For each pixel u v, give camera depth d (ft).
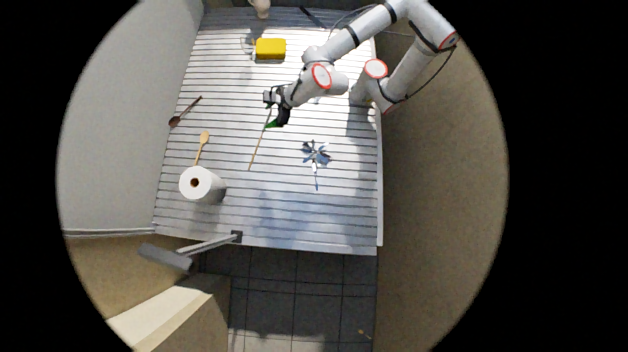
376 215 3.184
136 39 2.438
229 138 3.540
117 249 2.609
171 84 3.482
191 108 3.696
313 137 3.492
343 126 3.516
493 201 2.060
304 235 3.160
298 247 3.126
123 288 2.674
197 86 3.794
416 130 3.940
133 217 2.826
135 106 2.679
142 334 2.172
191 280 4.670
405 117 4.383
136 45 2.469
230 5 6.292
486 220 2.152
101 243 2.321
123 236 2.519
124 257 2.744
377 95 2.953
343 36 1.942
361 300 5.167
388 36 5.140
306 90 1.867
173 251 1.381
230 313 5.209
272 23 4.075
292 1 7.442
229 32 4.061
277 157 3.439
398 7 1.726
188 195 2.644
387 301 4.533
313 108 3.606
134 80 2.577
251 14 4.162
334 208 3.230
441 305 2.736
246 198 3.351
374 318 5.051
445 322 2.518
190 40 3.876
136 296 2.954
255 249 5.548
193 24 3.871
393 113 4.973
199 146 3.529
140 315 2.653
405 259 4.026
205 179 2.682
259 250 5.539
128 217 2.720
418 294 3.407
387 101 2.840
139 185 2.928
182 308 3.167
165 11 2.898
